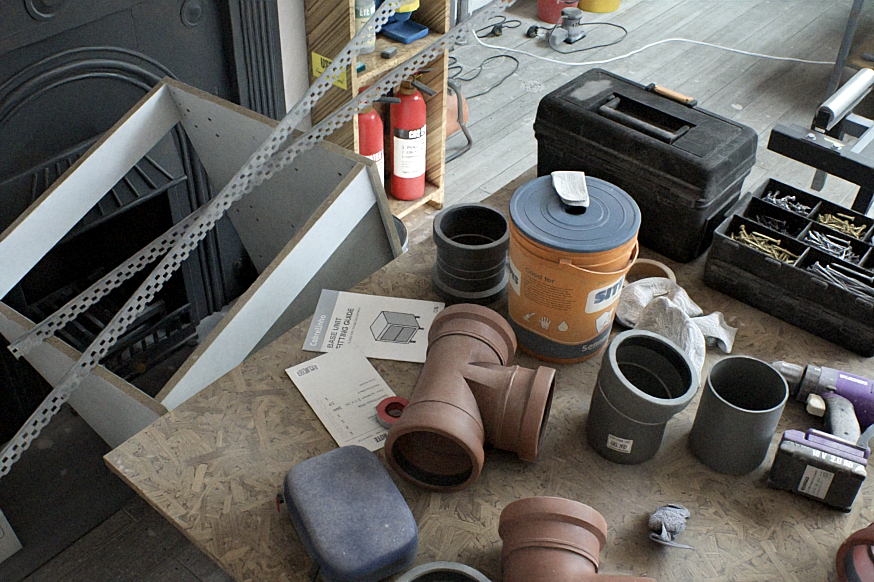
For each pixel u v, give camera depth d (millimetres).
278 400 1423
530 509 1128
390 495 1214
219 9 2259
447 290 1593
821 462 1255
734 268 1596
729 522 1269
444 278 1592
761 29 4318
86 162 1878
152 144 2009
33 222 1824
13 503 2187
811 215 1659
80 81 2050
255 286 1621
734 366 1343
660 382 1353
